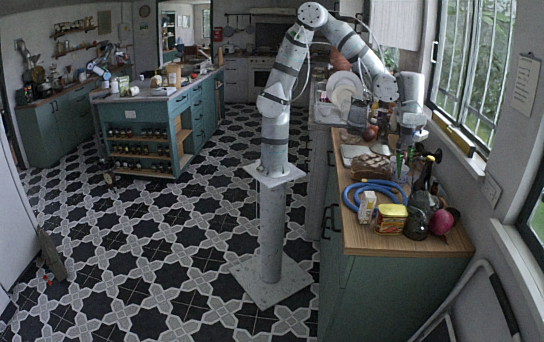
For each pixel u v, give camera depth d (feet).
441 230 2.679
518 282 1.606
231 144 11.795
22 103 8.338
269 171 4.460
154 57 17.672
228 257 6.481
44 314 4.299
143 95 7.663
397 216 2.717
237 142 11.977
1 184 4.288
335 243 3.911
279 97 3.647
